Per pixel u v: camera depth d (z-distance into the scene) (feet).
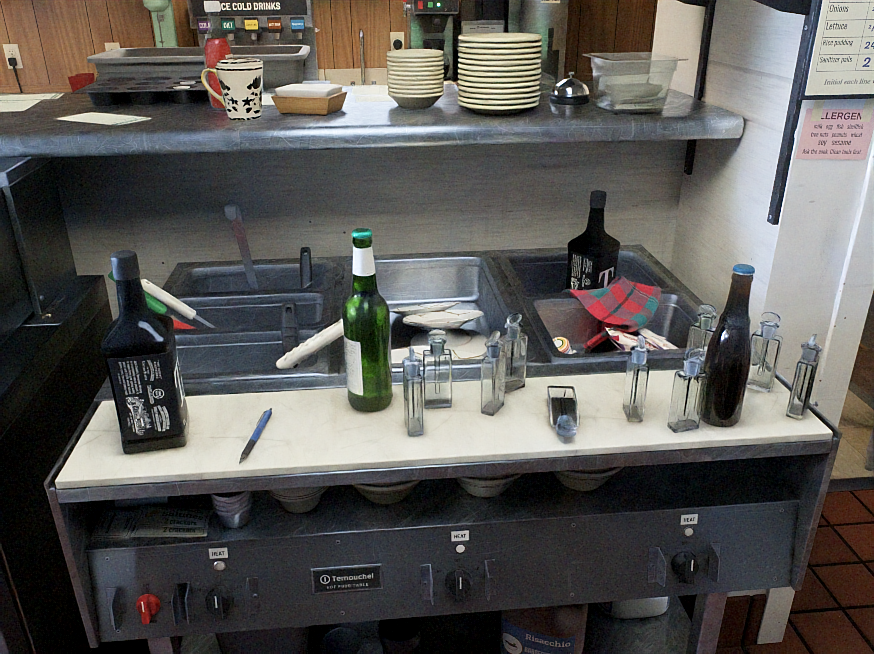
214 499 3.519
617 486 3.890
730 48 4.946
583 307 4.888
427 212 5.708
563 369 4.040
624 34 13.460
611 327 4.924
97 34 12.638
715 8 5.124
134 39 12.725
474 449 3.372
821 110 4.183
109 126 4.576
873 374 8.200
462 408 3.693
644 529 3.749
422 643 5.104
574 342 4.958
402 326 5.284
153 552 3.532
